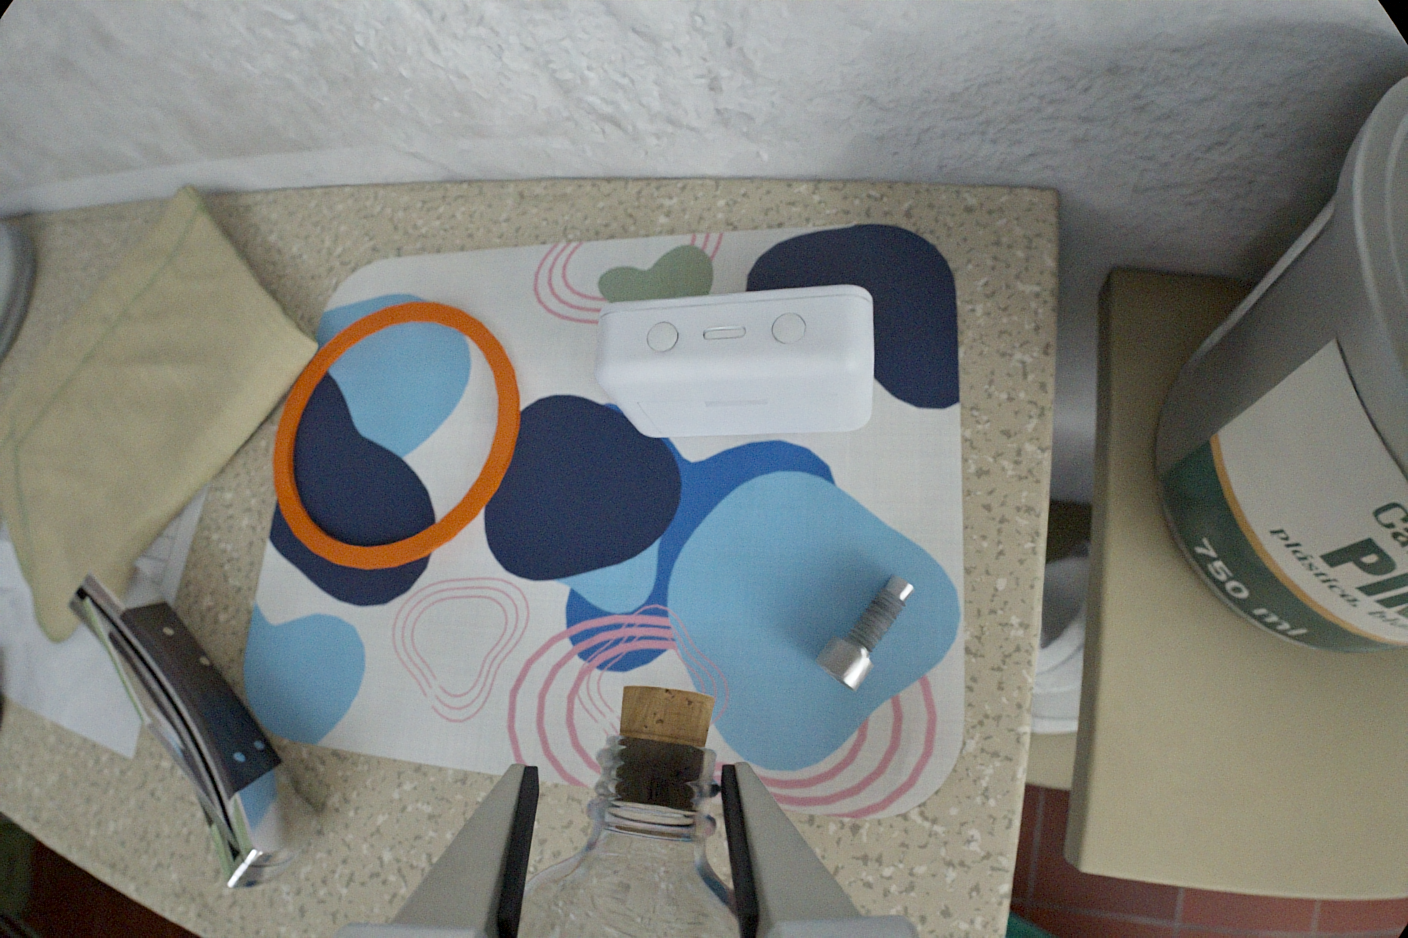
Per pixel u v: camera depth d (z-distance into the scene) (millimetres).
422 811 200
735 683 189
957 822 170
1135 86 170
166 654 211
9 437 284
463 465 227
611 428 219
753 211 232
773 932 75
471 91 219
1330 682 191
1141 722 201
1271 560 167
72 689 242
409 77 217
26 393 282
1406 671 185
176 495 242
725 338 166
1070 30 159
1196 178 194
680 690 109
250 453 251
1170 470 203
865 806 174
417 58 208
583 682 198
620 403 185
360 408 242
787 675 187
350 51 208
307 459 241
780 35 180
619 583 204
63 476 261
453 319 240
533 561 212
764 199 232
